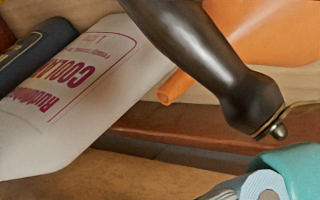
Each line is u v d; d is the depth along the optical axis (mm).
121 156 612
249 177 136
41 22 757
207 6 422
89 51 546
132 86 534
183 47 213
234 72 214
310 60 444
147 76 544
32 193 649
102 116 517
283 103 216
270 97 211
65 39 686
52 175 662
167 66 559
